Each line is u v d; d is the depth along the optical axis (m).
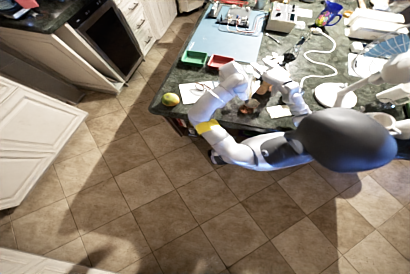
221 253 1.140
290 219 1.251
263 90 0.647
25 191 1.153
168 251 1.132
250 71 0.728
